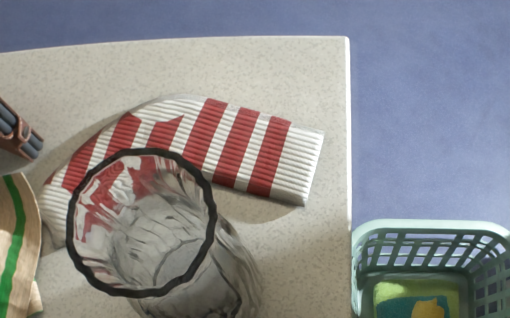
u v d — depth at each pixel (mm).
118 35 1470
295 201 492
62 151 507
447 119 1431
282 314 490
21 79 515
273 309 491
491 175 1416
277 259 494
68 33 1475
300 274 493
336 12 1463
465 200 1412
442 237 1405
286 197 492
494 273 1395
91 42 1470
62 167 498
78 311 494
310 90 507
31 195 489
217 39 513
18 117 450
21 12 1486
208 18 1469
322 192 499
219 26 1466
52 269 497
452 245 1234
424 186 1417
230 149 495
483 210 1409
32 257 490
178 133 497
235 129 497
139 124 497
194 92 509
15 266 486
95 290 495
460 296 1388
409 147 1426
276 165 492
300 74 509
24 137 461
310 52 510
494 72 1441
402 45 1452
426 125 1431
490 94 1436
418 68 1445
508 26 1453
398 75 1444
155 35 1467
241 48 512
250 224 497
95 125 508
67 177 495
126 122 498
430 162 1422
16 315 487
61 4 1484
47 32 1477
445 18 1457
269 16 1466
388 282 1351
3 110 430
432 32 1454
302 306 490
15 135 457
